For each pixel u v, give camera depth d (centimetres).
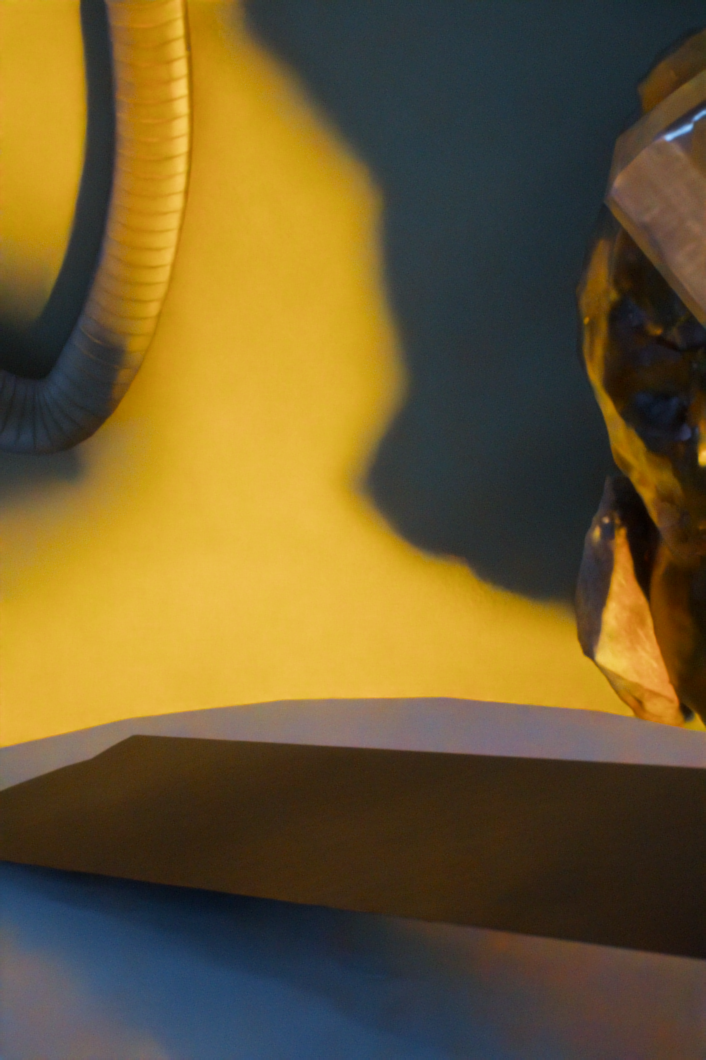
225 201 19.0
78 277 19.4
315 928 7.8
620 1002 7.5
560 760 7.5
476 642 20.7
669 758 9.2
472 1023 7.3
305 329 19.4
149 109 18.0
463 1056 7.2
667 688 17.1
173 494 20.3
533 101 18.3
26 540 20.7
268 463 20.1
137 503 20.4
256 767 8.4
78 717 21.5
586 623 17.2
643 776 7.1
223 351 19.6
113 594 20.8
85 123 18.8
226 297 19.4
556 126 18.4
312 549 20.4
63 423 19.2
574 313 19.1
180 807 8.2
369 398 19.7
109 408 19.3
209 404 19.8
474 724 9.3
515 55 18.1
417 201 18.8
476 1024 7.3
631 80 18.1
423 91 18.4
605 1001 7.5
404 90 18.4
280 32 18.2
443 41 18.1
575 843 6.7
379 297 19.2
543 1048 7.3
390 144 18.6
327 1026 7.3
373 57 18.3
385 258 19.1
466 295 19.1
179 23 17.8
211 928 7.9
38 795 8.9
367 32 18.2
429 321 19.3
